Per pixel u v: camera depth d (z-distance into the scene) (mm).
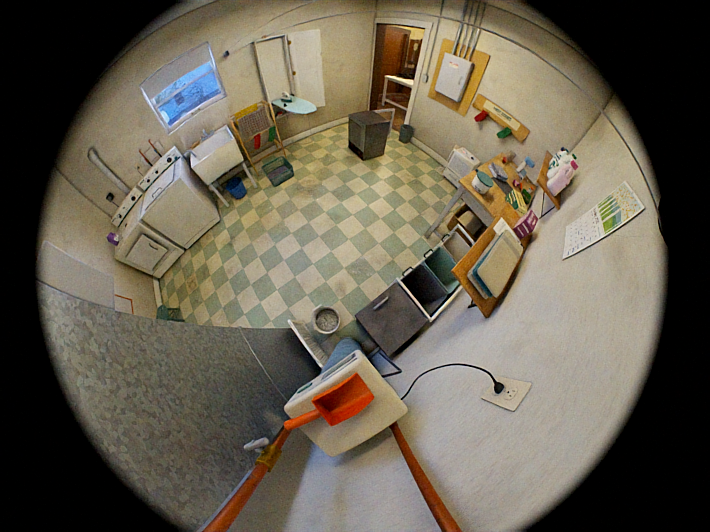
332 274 1780
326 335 1587
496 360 343
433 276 1224
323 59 1394
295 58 1139
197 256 1814
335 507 141
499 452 111
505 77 667
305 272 1781
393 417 323
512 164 1299
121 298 842
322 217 1994
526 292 447
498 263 545
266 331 996
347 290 1731
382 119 1831
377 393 346
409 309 1052
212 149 1569
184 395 224
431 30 694
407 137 2396
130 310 933
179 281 1694
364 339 1582
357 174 2234
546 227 582
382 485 182
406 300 1070
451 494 87
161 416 123
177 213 1367
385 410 330
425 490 105
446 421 286
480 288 583
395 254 1862
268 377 652
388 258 1846
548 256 435
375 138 2016
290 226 1952
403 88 3419
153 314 1313
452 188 2230
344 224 1967
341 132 2611
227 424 273
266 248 1860
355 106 2514
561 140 632
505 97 873
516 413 157
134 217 980
